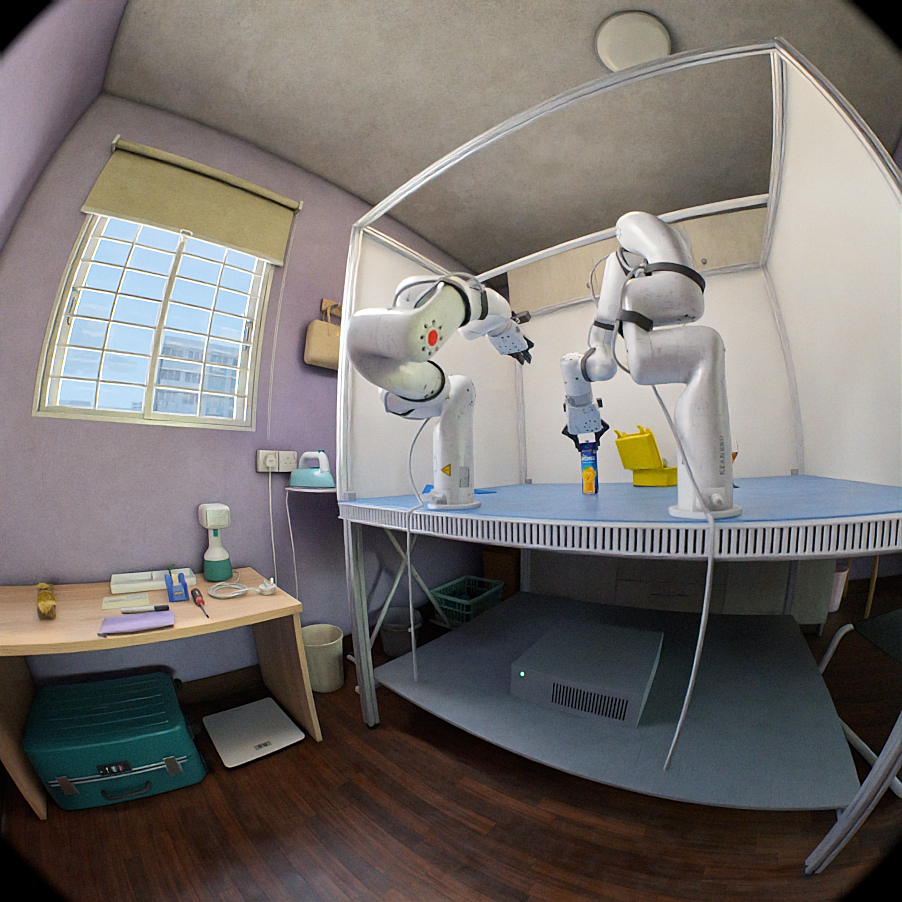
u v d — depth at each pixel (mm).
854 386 491
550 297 1932
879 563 946
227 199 1058
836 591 1002
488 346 1701
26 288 469
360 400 1079
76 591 567
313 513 1432
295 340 1398
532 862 378
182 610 668
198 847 278
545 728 674
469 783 671
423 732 913
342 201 1588
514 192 1683
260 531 1224
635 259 628
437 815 550
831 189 323
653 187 1459
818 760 241
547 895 277
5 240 341
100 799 239
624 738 577
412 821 526
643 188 1488
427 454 1307
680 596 1390
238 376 1259
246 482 1197
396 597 1773
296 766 676
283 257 1313
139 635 490
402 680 939
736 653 787
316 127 1109
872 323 353
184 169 868
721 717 532
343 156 1335
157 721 500
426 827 507
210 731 704
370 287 1126
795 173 445
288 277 1358
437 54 785
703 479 420
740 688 611
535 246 2243
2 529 424
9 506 458
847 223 322
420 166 1471
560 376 1751
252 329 1307
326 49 692
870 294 331
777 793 233
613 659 804
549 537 524
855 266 356
